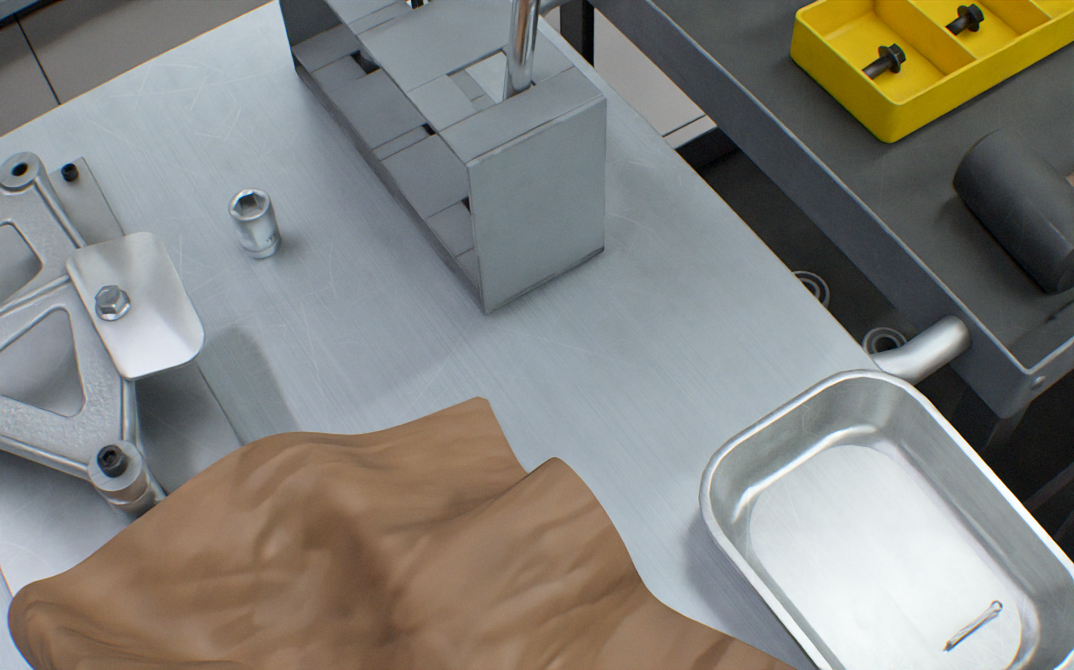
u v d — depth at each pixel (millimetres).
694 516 555
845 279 1121
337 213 653
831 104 801
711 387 590
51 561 538
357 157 674
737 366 596
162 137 689
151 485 530
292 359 605
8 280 625
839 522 536
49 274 580
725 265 628
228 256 641
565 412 585
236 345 611
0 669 519
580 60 709
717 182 1186
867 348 1065
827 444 556
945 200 756
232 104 700
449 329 612
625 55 1966
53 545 542
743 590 534
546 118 537
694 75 790
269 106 698
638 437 577
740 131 776
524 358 602
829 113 797
